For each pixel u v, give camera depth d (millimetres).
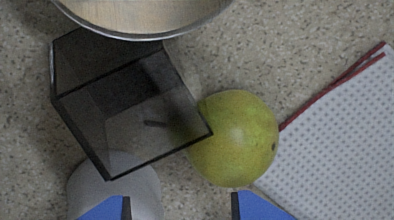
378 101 755
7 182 756
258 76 735
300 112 752
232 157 686
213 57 721
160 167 768
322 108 752
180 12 646
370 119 763
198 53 717
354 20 720
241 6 701
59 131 737
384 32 729
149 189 737
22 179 756
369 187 799
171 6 655
